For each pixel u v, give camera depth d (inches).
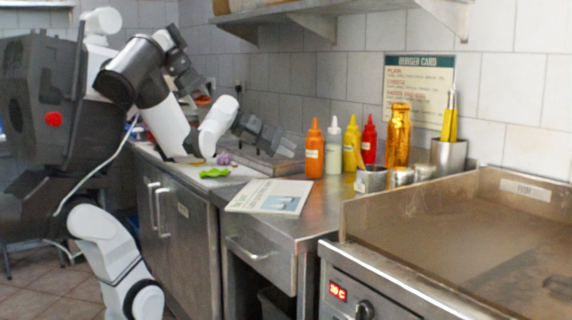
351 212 39.12
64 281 100.92
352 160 61.49
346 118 71.77
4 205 36.91
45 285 98.64
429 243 37.52
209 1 109.07
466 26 50.67
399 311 31.59
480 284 30.28
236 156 67.66
